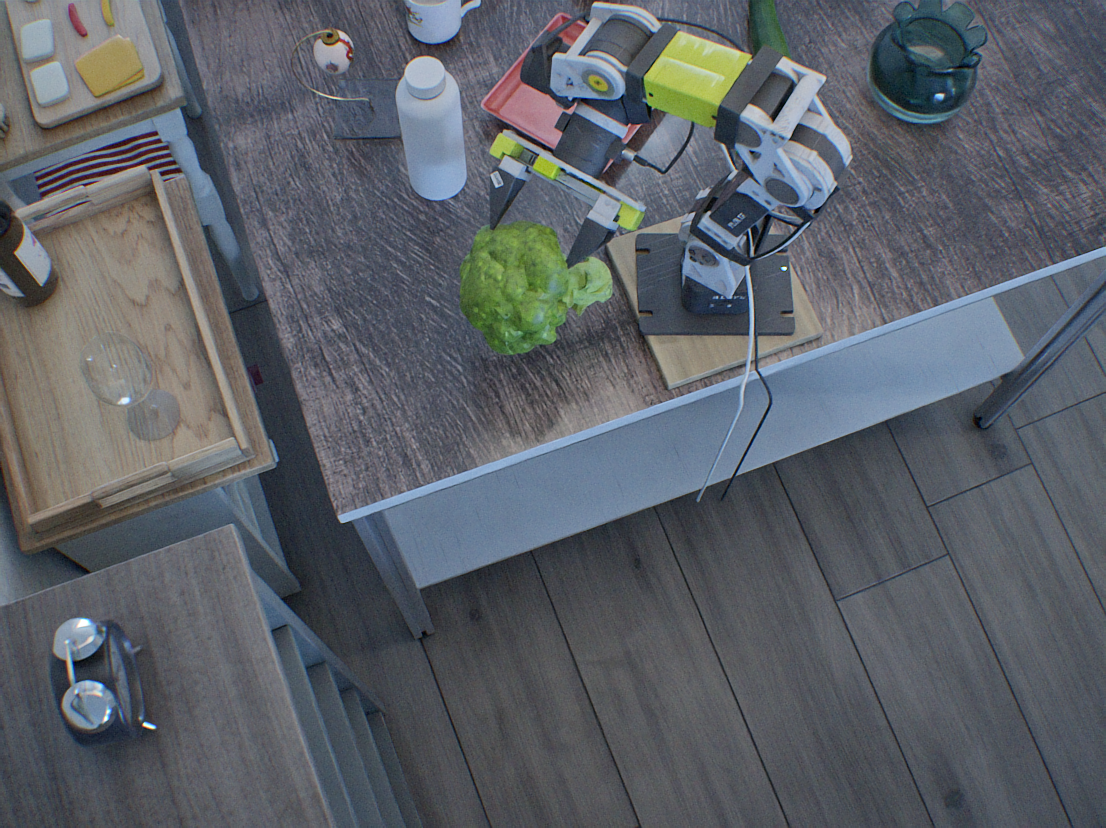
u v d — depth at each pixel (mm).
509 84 1539
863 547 2293
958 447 2362
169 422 1507
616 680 2205
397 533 2057
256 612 1038
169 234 1561
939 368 2169
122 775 988
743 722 2180
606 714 2184
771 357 1434
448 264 1471
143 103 1750
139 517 1623
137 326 1552
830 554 2288
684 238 1332
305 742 1006
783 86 1081
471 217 1493
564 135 1226
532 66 1215
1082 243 1493
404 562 1692
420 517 2067
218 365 1497
